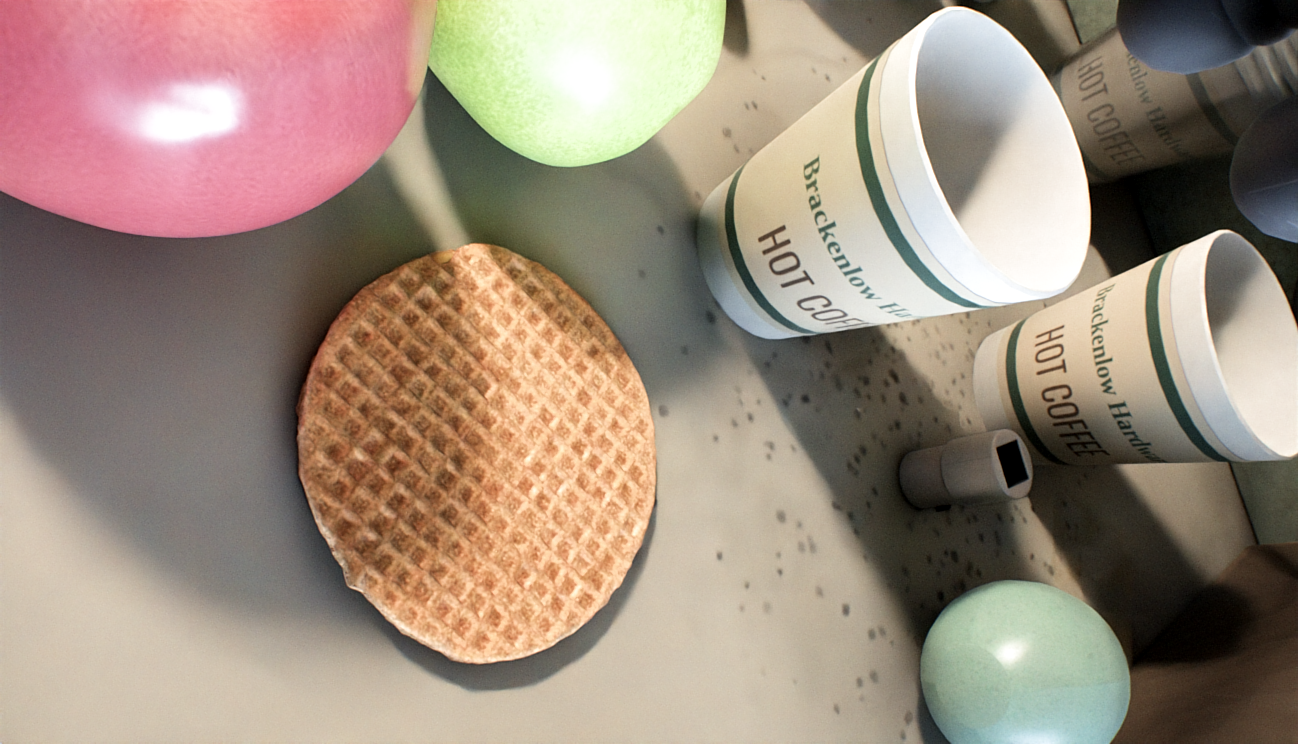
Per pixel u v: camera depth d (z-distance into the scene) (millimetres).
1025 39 487
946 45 276
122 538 196
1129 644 418
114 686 189
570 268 280
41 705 182
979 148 301
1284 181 86
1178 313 321
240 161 160
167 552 200
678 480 287
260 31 150
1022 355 373
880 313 280
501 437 247
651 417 277
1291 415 353
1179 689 376
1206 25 95
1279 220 89
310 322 230
